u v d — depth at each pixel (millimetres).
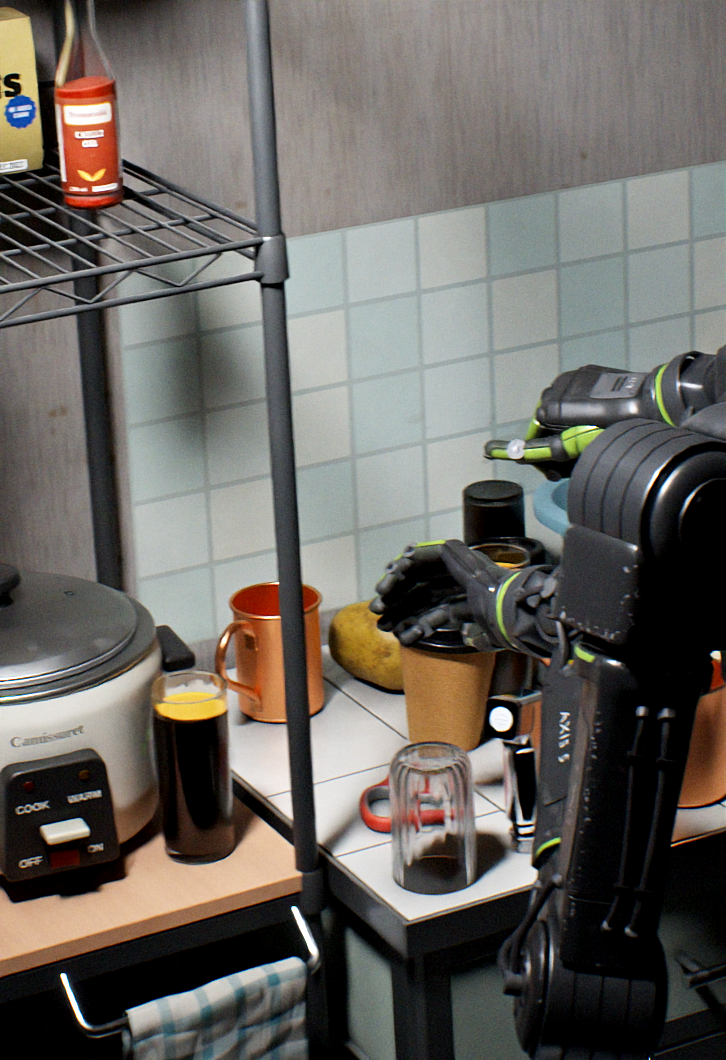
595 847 1852
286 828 2407
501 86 2719
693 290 2864
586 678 1848
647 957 1863
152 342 2623
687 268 2855
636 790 1845
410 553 2262
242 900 2304
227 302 2646
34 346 2575
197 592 2701
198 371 2650
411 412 2757
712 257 2865
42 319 2117
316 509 2736
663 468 1805
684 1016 2380
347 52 2642
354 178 2675
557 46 2736
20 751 2282
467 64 2699
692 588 1823
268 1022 2286
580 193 2783
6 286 2100
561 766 2010
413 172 2700
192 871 2337
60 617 2355
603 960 1862
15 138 2403
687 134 2821
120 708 2318
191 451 2665
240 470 2691
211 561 2700
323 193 2664
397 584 2285
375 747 2532
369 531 2766
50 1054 2745
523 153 2746
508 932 2284
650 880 1848
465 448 2792
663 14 2778
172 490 2666
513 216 2756
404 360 2740
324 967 2354
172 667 2410
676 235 2841
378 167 2683
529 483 2832
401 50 2666
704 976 2323
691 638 1828
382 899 2277
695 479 1806
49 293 2569
